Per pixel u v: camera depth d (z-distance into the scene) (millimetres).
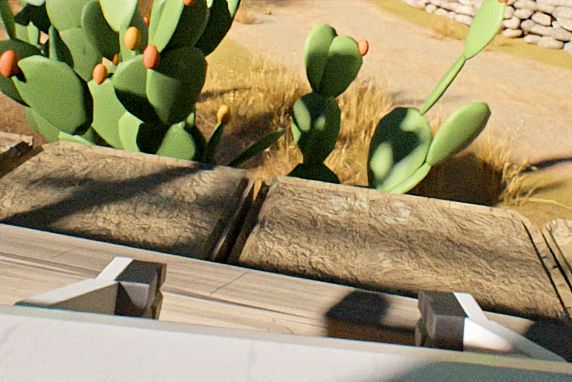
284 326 216
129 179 700
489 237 639
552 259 612
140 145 1404
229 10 1424
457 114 1968
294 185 725
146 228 595
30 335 86
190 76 1288
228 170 761
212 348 88
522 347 114
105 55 2175
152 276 132
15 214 601
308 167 2132
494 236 642
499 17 1927
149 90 1242
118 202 643
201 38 1455
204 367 83
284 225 626
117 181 692
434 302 134
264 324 217
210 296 219
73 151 765
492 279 560
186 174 728
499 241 633
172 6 1185
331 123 2130
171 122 1316
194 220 619
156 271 136
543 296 541
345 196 706
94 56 2344
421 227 646
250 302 217
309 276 538
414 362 91
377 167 2139
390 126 2206
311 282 232
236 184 714
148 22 2093
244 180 737
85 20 2106
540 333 214
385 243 607
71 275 228
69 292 117
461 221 669
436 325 127
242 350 89
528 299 534
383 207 685
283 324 216
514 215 707
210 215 633
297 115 2146
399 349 95
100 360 82
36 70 1111
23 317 91
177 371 81
